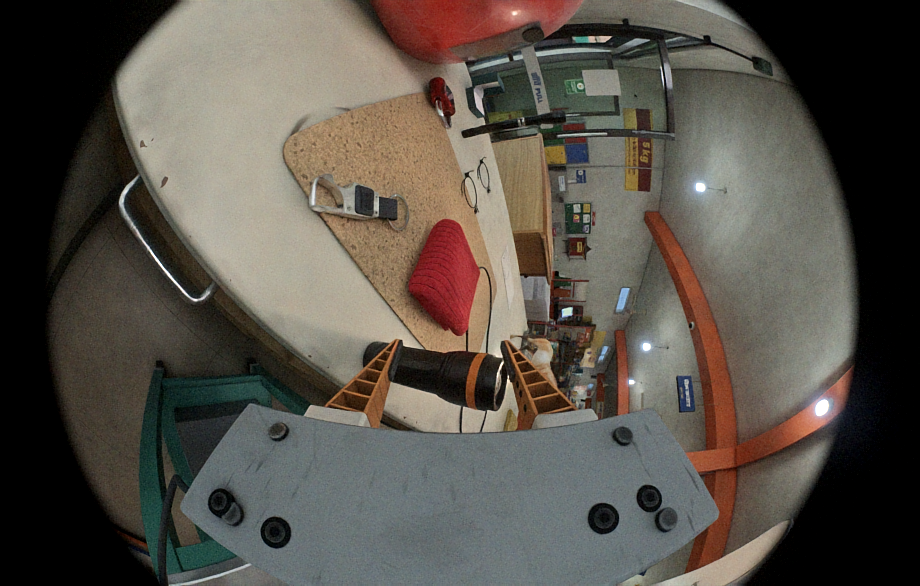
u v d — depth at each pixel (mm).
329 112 124
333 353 152
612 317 6304
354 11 99
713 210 1664
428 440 52
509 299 626
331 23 89
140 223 270
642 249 4336
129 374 237
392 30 134
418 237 236
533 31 130
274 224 108
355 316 171
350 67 126
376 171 174
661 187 3144
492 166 477
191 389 361
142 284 308
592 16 428
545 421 73
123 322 236
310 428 51
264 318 108
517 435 53
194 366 485
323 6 72
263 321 108
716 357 1573
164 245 341
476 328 398
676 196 2642
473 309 382
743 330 1214
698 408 1865
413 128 212
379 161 176
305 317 132
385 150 180
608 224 4314
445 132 274
